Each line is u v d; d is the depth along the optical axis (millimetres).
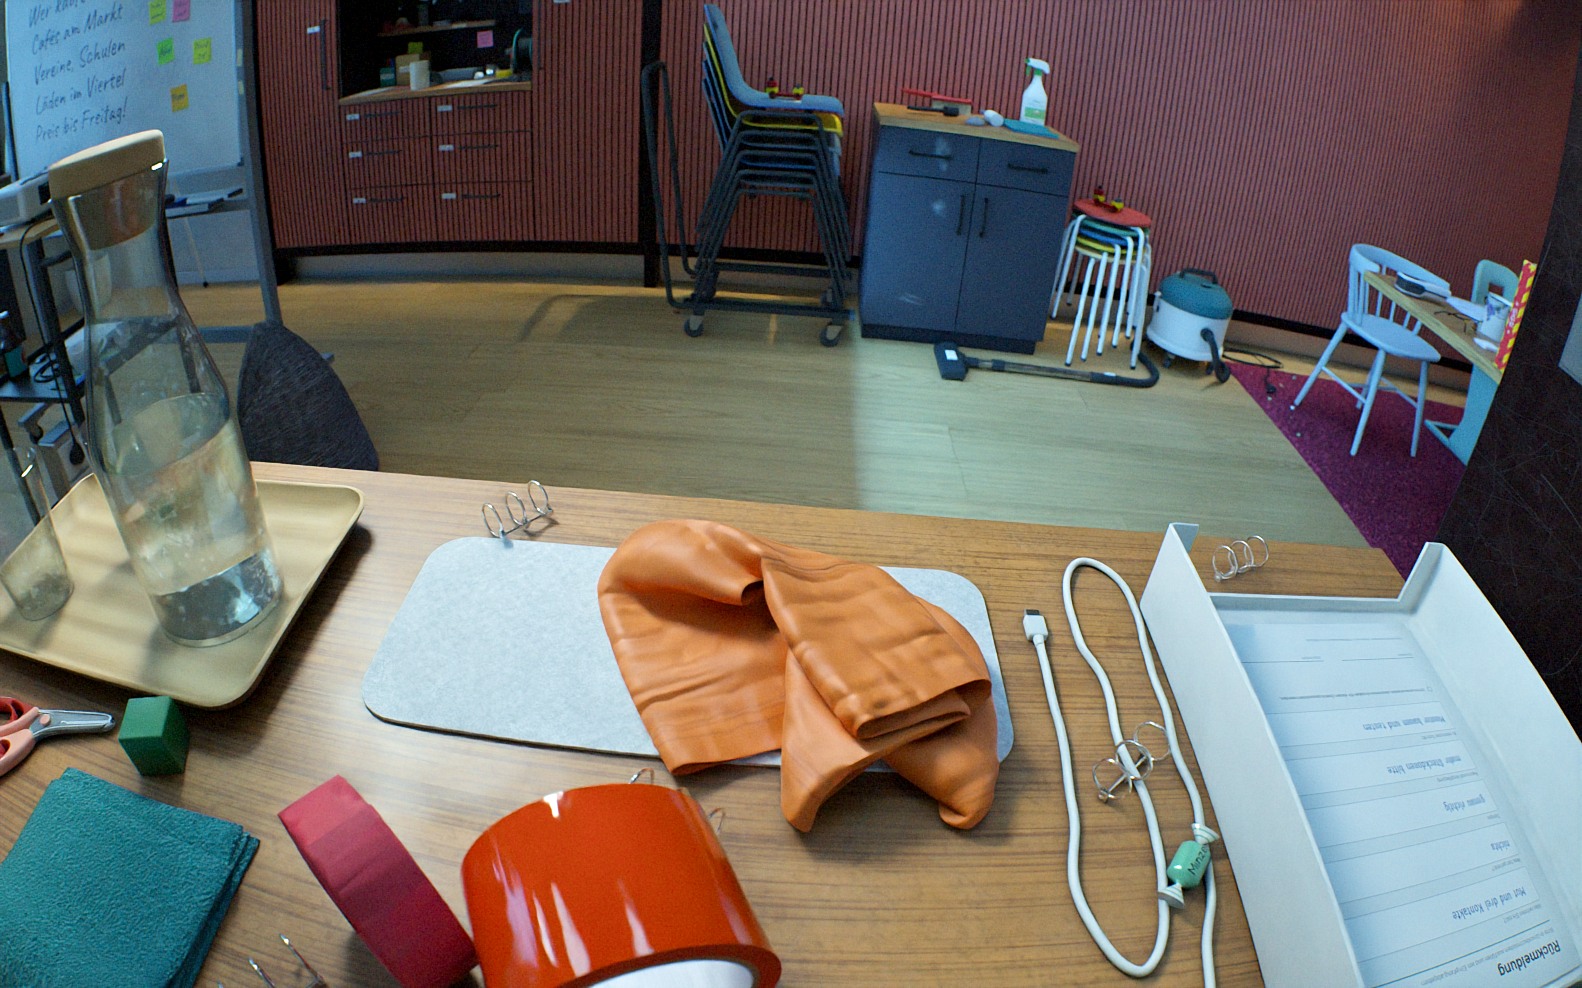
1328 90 2721
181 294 3481
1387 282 2099
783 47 2900
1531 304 430
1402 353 2416
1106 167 3063
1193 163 3005
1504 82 2469
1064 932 310
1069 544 553
